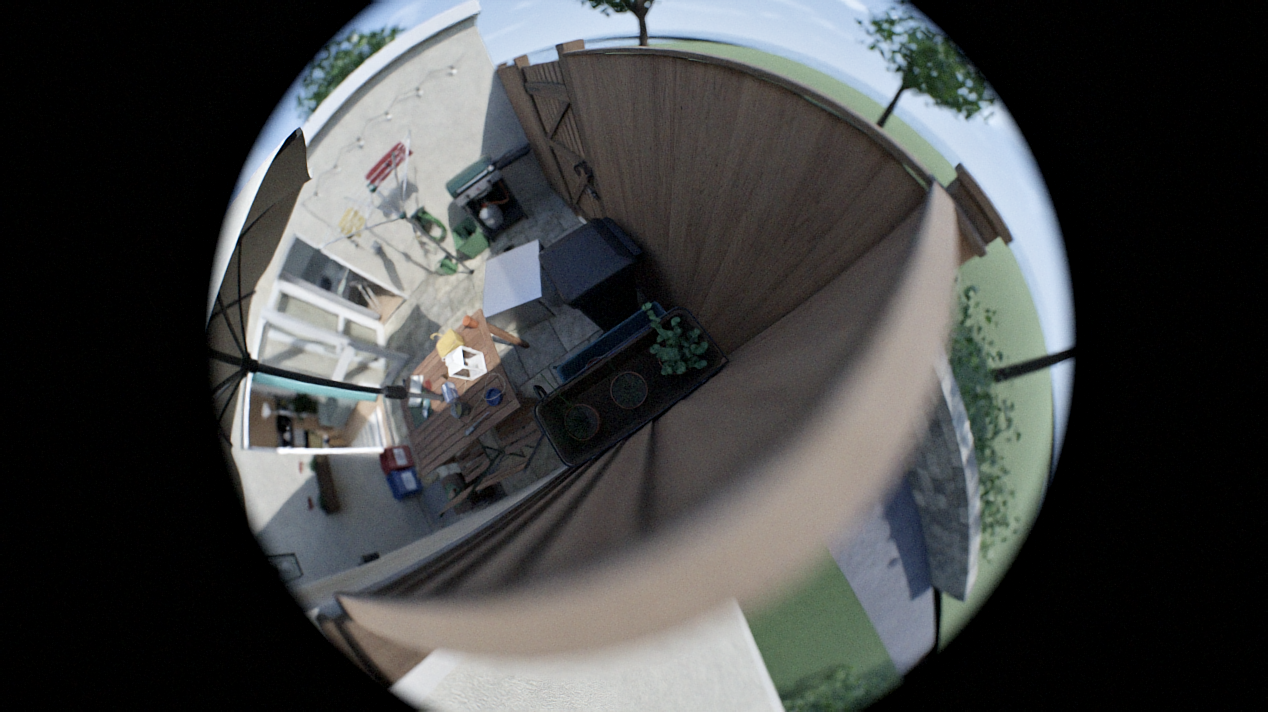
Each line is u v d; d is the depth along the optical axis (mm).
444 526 1485
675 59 269
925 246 61
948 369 807
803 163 280
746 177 420
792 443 50
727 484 55
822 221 330
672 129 477
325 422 1419
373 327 2081
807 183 298
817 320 231
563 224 2409
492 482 920
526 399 1338
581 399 794
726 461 104
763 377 216
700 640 458
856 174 206
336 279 2052
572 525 148
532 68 666
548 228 2413
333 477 688
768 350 348
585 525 128
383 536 840
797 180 318
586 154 1027
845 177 227
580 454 679
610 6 1733
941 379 802
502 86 1152
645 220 1039
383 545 767
